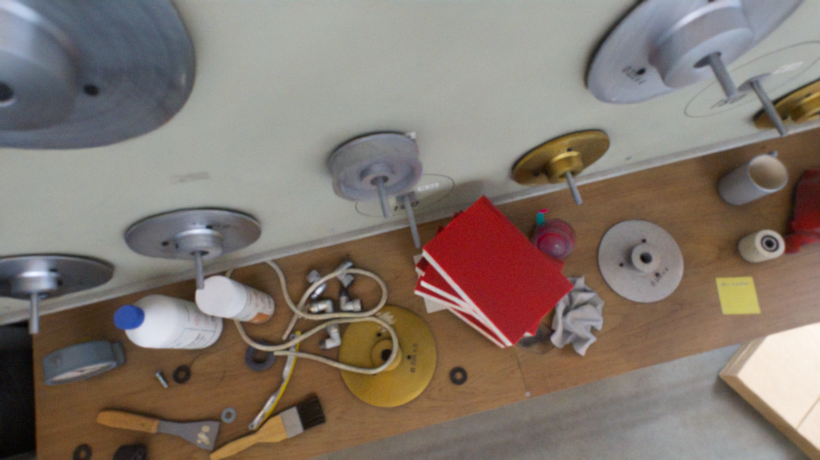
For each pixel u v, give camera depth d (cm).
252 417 88.4
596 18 42.5
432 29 38.3
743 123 83.8
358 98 45.2
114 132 37.7
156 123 37.9
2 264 60.6
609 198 99.4
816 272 95.3
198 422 87.0
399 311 92.8
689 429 176.6
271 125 46.0
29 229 54.6
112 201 53.0
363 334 91.6
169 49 31.4
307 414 87.3
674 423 177.1
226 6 31.0
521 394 89.4
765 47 56.9
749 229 97.6
